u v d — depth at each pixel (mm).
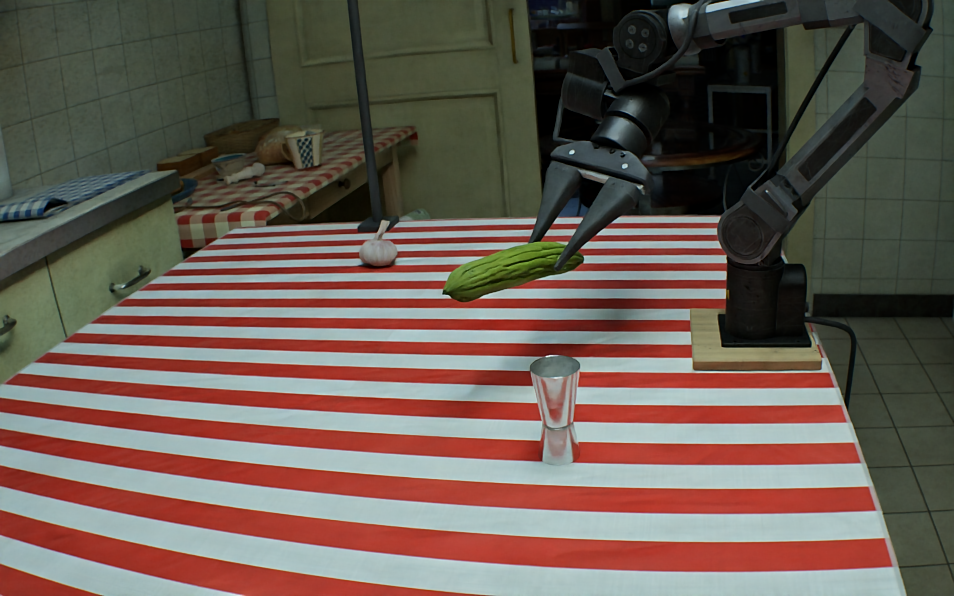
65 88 1877
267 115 2898
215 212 1705
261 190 1870
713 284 1004
